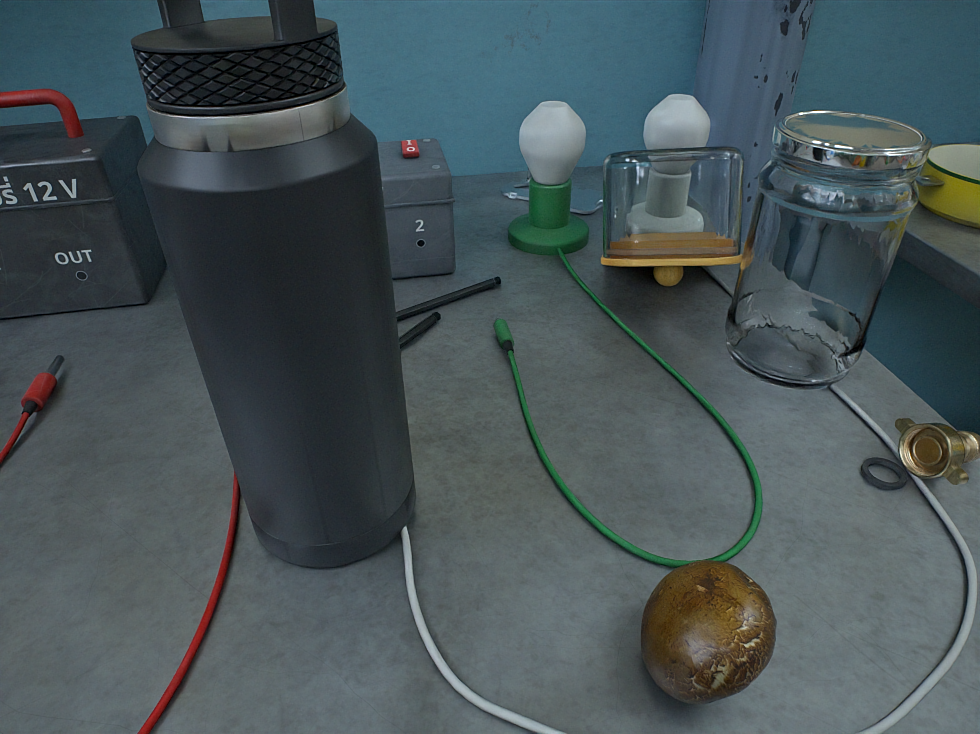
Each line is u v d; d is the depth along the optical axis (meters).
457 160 0.813
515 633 0.301
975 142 0.895
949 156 0.732
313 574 0.329
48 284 0.529
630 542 0.342
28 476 0.388
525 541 0.344
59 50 0.670
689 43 0.779
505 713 0.267
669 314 0.528
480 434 0.414
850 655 0.288
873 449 0.396
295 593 0.320
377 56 0.729
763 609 0.260
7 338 0.516
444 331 0.513
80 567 0.334
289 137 0.220
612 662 0.288
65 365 0.484
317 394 0.268
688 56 0.788
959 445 0.356
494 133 0.802
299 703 0.275
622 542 0.338
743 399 0.438
